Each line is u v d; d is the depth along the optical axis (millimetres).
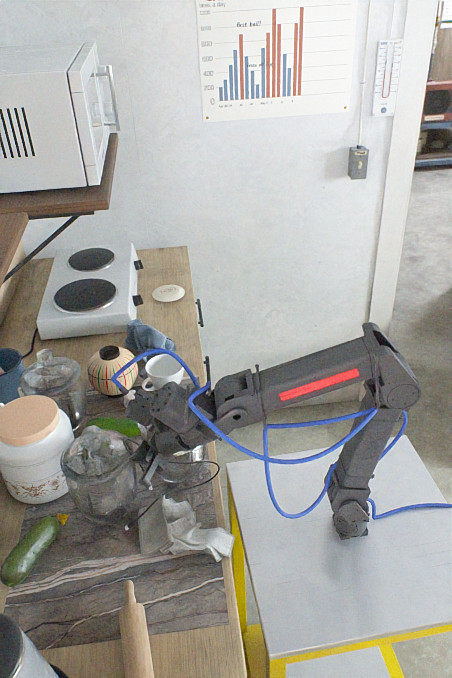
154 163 1964
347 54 1836
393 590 985
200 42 1767
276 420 2613
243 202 2081
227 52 1792
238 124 1923
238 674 866
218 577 998
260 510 1135
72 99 1262
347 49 1827
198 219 2099
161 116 1880
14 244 1095
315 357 865
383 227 2191
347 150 2016
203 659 886
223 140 1947
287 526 1102
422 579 1000
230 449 2477
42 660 759
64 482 1142
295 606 969
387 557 1038
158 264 1985
